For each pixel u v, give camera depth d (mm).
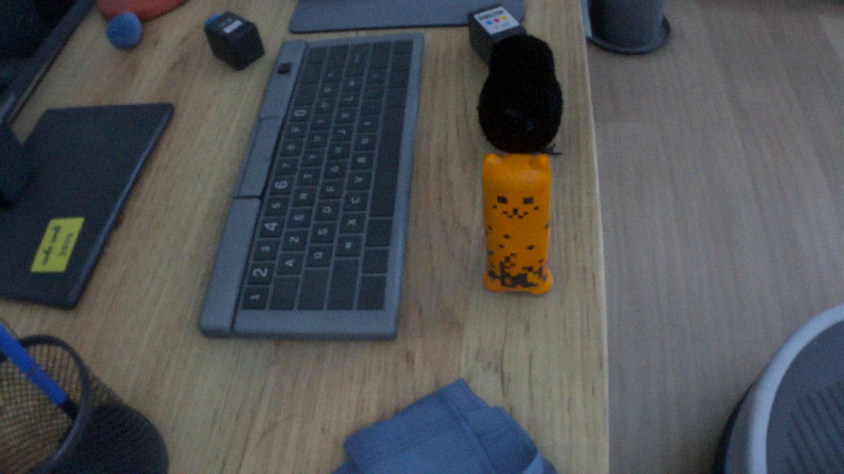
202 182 503
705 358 1137
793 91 1529
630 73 1624
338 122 502
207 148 527
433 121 512
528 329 394
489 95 440
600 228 433
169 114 548
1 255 466
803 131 1442
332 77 536
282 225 446
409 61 537
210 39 582
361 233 435
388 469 327
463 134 499
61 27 489
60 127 556
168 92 583
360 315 397
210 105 561
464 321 402
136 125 538
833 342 845
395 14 602
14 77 441
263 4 654
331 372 391
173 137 542
